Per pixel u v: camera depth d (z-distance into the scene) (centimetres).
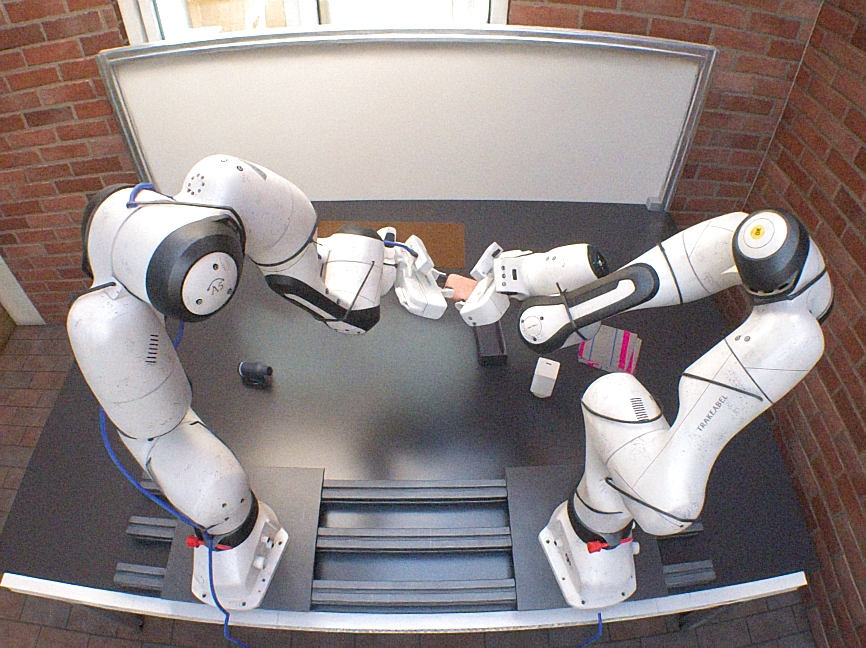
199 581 84.2
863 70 118.4
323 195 175.1
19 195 175.5
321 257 87.6
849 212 132.8
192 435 67.7
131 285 49.4
